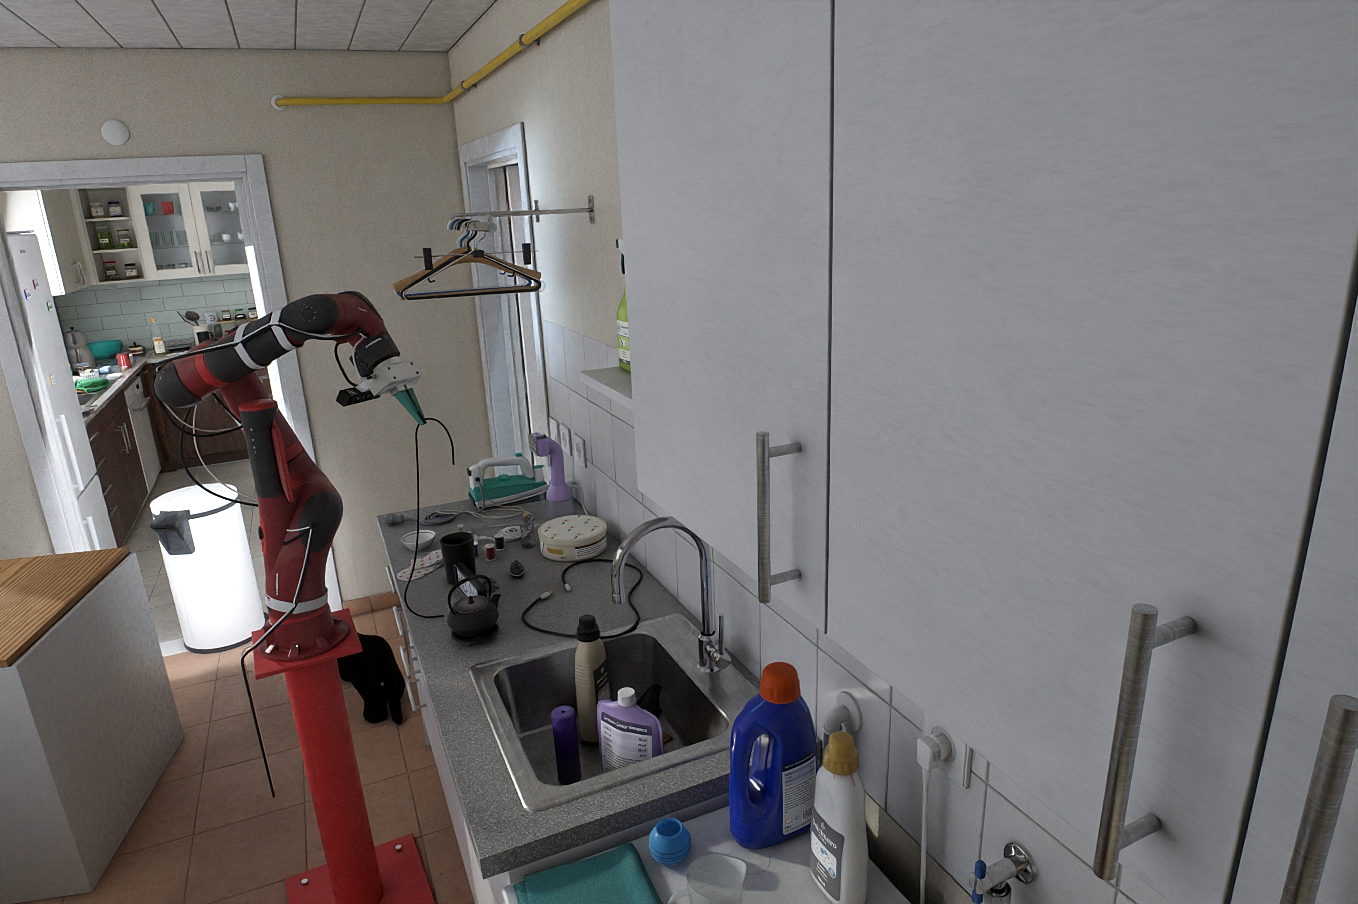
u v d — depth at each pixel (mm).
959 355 549
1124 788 431
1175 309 406
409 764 2852
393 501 3882
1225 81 365
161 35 2858
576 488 2716
